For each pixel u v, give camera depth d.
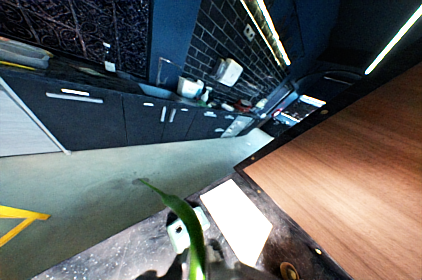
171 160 1.355
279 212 0.374
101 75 0.754
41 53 0.604
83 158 0.970
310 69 2.633
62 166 0.860
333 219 0.279
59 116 0.676
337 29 1.840
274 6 1.120
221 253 0.235
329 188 0.274
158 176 1.113
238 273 0.073
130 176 1.003
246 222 0.309
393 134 0.198
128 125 0.968
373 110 0.208
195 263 0.095
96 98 0.682
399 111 0.190
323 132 0.264
